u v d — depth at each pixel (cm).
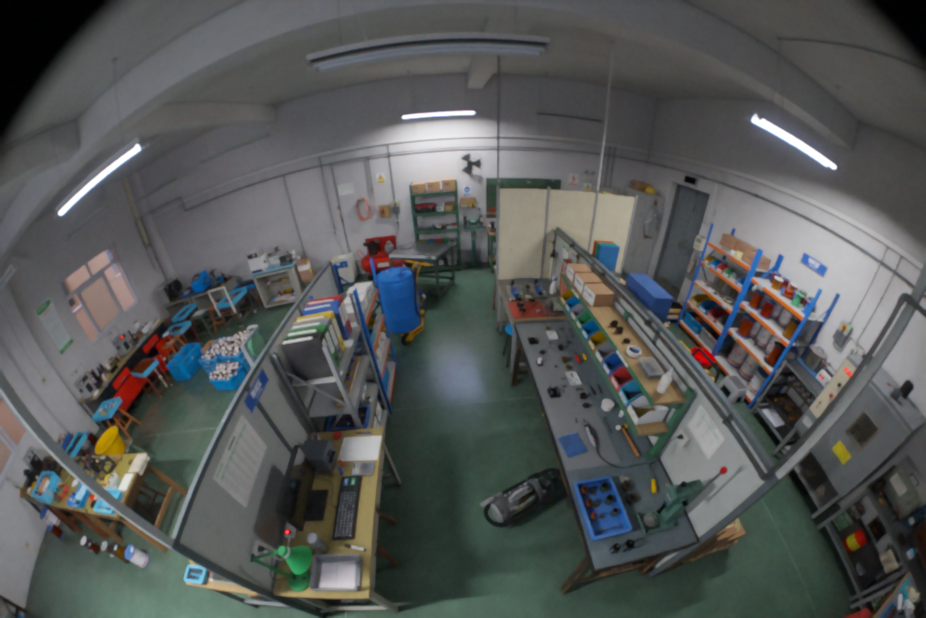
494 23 146.1
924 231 85.7
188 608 172.4
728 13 71.0
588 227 353.3
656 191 503.9
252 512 140.4
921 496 109.6
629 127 448.8
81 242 228.4
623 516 164.3
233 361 373.7
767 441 300.0
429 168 488.9
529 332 300.1
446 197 534.4
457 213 523.6
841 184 163.0
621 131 455.7
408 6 91.2
